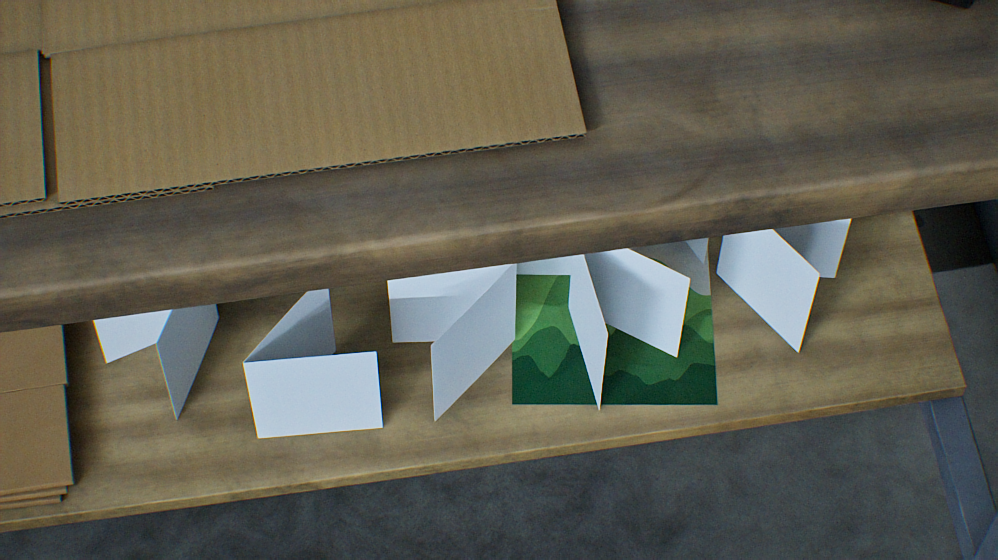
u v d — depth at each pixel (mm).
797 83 1041
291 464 1696
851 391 1735
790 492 1894
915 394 1736
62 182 997
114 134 1012
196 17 1050
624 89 1038
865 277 1793
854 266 1799
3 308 982
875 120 1030
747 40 1055
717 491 1894
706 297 1781
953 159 1018
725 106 1033
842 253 1806
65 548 1857
